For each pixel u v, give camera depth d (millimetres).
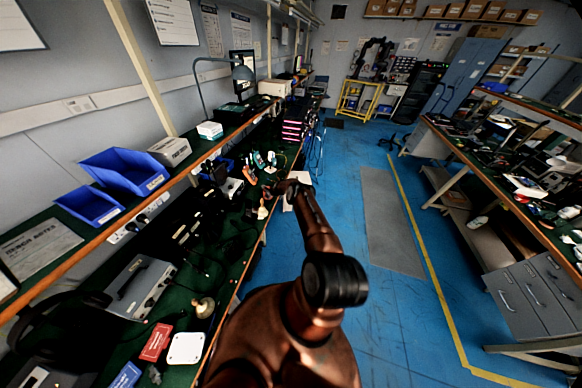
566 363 1055
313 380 142
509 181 1240
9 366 547
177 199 1167
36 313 392
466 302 1346
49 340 452
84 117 668
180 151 839
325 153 3117
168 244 776
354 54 4227
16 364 553
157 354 582
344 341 396
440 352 1118
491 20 3116
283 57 2660
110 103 723
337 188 2368
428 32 3656
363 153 3164
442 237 1808
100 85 690
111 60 704
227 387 271
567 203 1152
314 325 334
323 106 5348
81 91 642
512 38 3077
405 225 1910
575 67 3175
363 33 3976
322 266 310
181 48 992
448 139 1907
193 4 996
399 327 1214
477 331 1206
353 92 4649
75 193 580
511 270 1067
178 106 1067
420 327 1217
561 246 887
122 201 639
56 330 630
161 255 865
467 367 1064
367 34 3967
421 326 1222
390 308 1301
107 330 638
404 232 1837
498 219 1807
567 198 1184
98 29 643
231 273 809
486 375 1036
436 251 1680
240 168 1476
